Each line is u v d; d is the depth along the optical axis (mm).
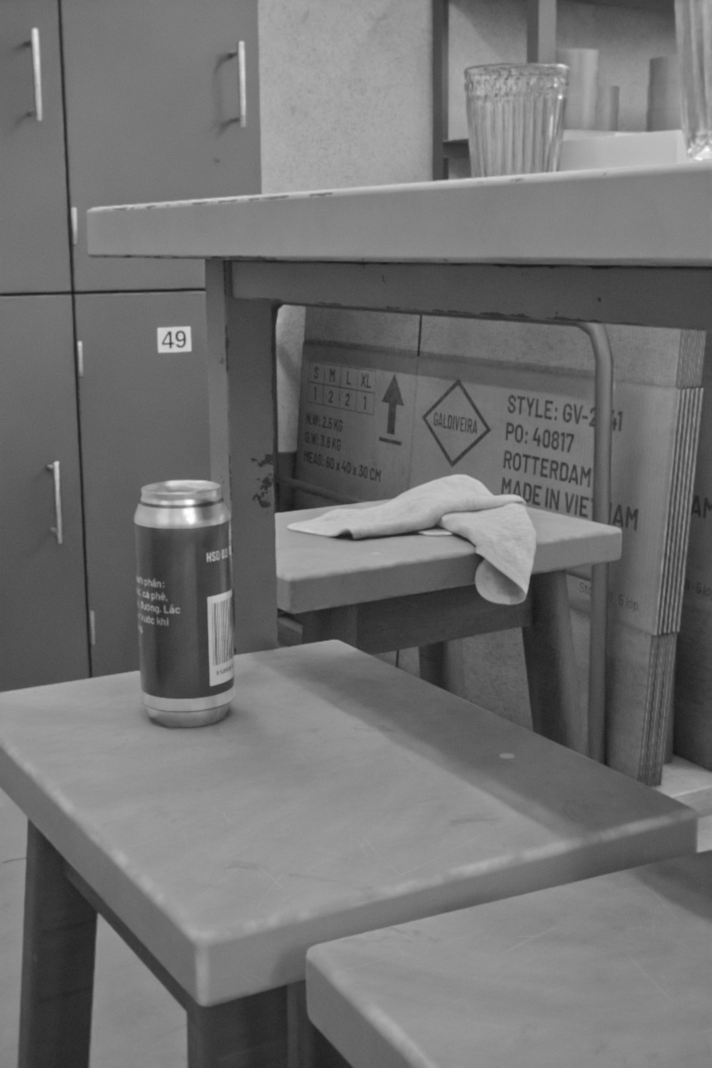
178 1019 1377
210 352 977
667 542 1778
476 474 2126
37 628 2098
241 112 2078
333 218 701
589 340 1891
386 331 2346
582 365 1904
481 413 2112
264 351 967
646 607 1802
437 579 1263
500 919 583
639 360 1805
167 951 601
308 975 561
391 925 615
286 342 2713
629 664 1833
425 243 630
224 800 710
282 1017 648
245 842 660
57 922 854
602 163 1093
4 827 1835
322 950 559
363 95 2705
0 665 2081
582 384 1905
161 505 792
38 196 1997
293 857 644
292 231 740
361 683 896
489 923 580
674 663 1900
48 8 1962
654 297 585
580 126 2598
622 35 2959
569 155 1119
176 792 721
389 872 627
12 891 1653
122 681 905
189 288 2125
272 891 610
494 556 1276
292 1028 1287
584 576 1842
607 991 526
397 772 745
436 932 572
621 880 617
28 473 2055
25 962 882
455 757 766
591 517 1894
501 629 1356
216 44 2083
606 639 1839
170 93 2062
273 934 586
